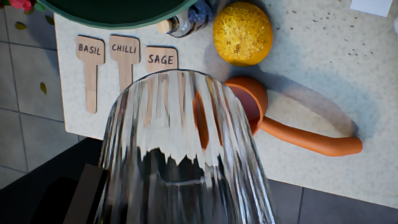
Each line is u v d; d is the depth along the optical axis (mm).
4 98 1949
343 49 468
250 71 519
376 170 501
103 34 583
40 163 2008
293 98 510
